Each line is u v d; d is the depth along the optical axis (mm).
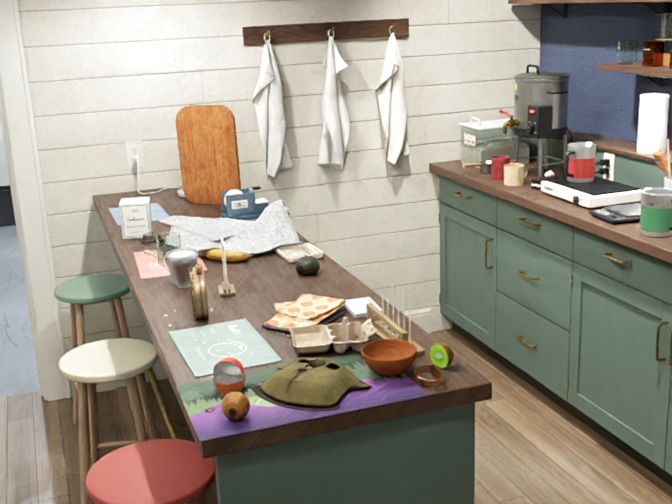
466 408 1853
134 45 3724
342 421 1735
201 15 3786
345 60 4055
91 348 2857
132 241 3046
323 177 4163
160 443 2219
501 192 3691
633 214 3086
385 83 4098
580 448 3369
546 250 3523
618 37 3798
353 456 1788
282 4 3892
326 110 4006
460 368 1908
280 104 3921
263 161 4044
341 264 4308
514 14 4286
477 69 4293
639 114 3525
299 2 3916
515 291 3800
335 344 2003
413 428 1821
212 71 3862
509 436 3482
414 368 1918
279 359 1986
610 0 3503
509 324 3888
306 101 4041
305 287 2485
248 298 2414
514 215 3724
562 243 3408
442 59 4217
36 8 3560
